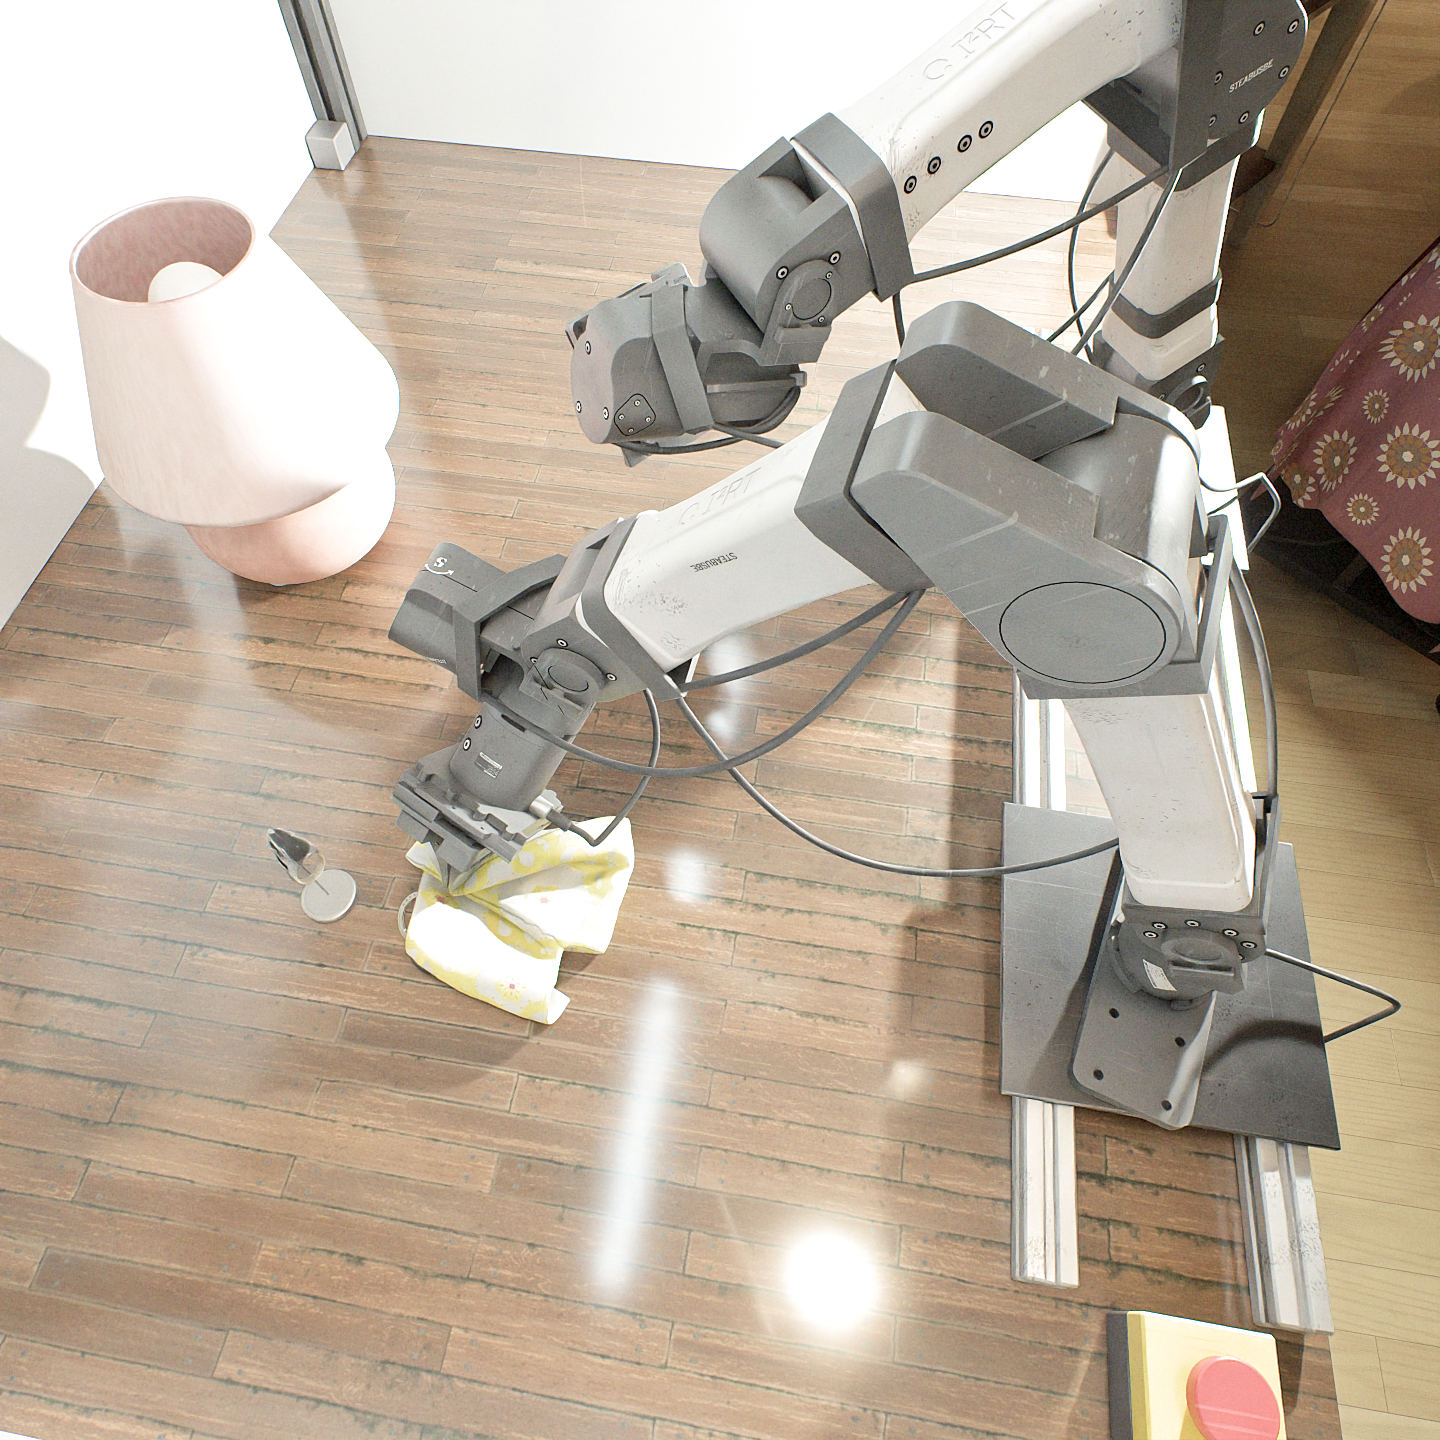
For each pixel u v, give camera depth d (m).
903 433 0.309
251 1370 0.537
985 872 0.583
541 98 1.119
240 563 0.761
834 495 0.315
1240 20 0.461
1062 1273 0.535
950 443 0.307
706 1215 0.577
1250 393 2.204
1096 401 0.337
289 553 0.755
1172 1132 0.601
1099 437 0.341
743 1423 0.525
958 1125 0.603
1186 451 0.345
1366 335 1.457
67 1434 0.522
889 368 0.346
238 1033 0.631
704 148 1.137
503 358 0.976
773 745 0.430
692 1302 0.554
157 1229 0.572
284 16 1.051
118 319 0.601
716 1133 0.600
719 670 0.780
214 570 0.833
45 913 0.673
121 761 0.736
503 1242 0.569
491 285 1.038
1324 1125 0.570
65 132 0.792
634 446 0.578
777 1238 0.571
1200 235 0.607
